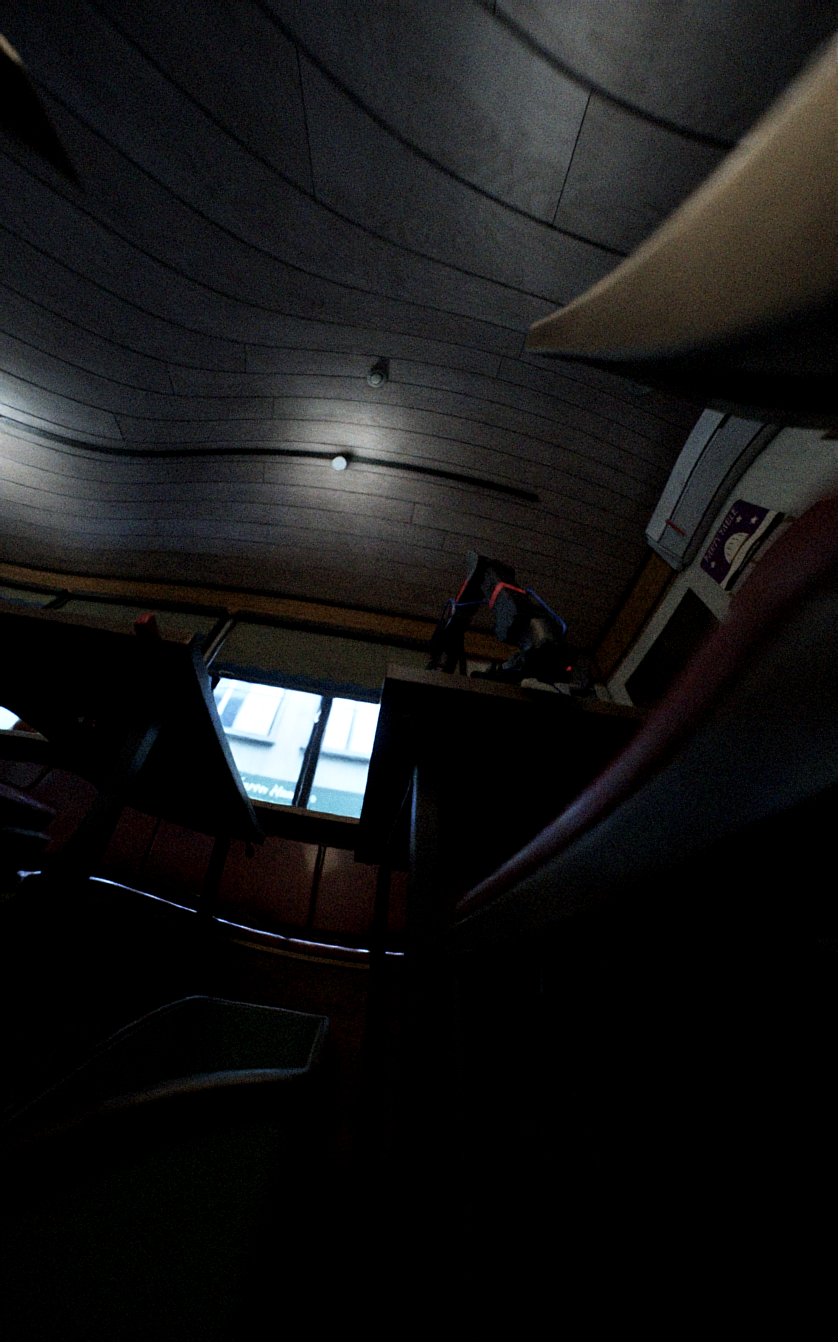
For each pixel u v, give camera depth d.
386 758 0.535
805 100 0.075
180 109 1.009
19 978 0.520
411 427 1.643
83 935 0.558
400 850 0.814
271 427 1.611
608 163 1.007
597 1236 0.429
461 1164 0.155
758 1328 0.522
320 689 1.845
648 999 0.988
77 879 0.261
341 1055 0.518
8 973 0.523
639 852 0.087
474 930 0.208
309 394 1.491
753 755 0.056
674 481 1.499
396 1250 0.178
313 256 1.103
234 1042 0.450
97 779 0.674
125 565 2.179
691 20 0.943
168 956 0.566
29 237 1.182
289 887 1.107
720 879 0.078
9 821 0.217
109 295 1.217
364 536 2.115
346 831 1.282
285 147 1.007
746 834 0.054
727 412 0.257
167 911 0.624
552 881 0.132
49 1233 0.220
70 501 1.787
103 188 1.096
